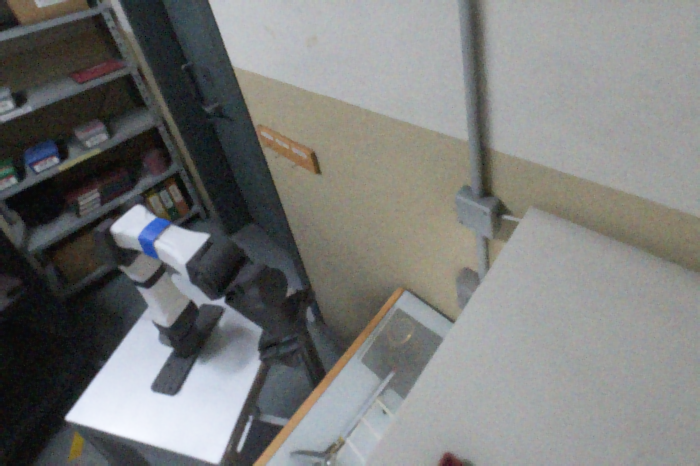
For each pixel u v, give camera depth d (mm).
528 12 462
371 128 808
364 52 716
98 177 2288
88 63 2364
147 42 1928
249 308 618
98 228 672
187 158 2424
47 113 2260
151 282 774
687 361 363
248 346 888
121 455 896
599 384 359
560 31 445
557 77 471
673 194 433
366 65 728
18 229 2170
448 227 765
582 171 502
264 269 613
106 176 2285
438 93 626
